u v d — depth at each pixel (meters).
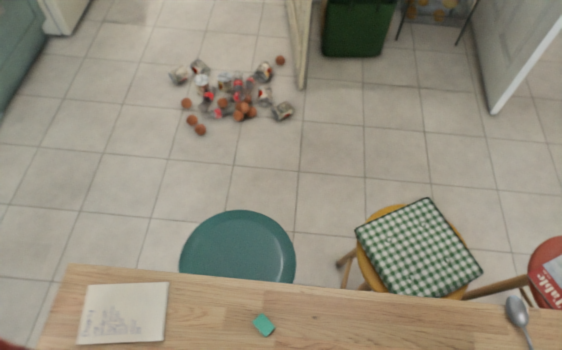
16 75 2.185
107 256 1.722
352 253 1.499
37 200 1.850
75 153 1.995
